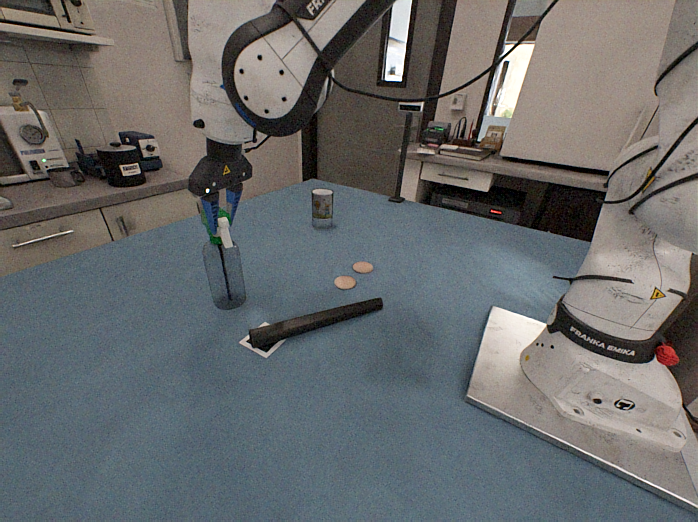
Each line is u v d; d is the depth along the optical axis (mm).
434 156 1395
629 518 352
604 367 416
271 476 367
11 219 781
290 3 252
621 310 381
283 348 547
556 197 1245
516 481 379
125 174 999
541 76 1156
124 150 973
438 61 1655
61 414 417
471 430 433
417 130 1954
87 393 447
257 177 2156
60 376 469
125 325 573
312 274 770
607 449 406
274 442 402
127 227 1034
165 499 340
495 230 1107
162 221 1132
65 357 501
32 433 393
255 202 1211
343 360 531
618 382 413
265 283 722
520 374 509
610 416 439
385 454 397
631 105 1062
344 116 2186
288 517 333
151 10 1327
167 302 639
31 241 811
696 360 1355
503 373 508
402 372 516
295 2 251
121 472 361
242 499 345
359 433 420
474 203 1454
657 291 357
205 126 385
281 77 272
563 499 365
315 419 433
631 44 1003
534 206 1728
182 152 1643
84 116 1244
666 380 412
